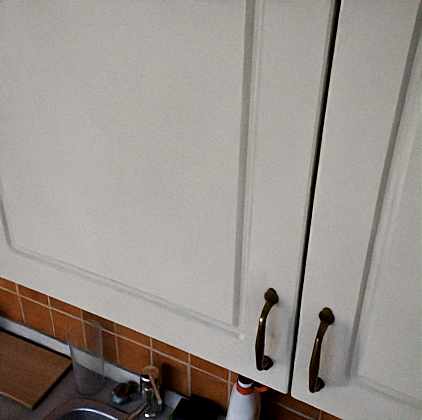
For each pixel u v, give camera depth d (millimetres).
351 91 464
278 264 586
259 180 548
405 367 571
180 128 564
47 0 569
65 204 703
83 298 778
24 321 1468
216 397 1237
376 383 602
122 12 533
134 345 1293
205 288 655
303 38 463
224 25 490
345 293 563
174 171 594
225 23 489
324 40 456
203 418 1204
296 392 663
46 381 1341
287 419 1159
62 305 1354
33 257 792
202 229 614
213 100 530
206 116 542
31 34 599
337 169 503
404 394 589
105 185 654
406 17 421
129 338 1290
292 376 675
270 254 585
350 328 580
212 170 569
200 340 703
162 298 701
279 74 487
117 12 536
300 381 651
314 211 535
